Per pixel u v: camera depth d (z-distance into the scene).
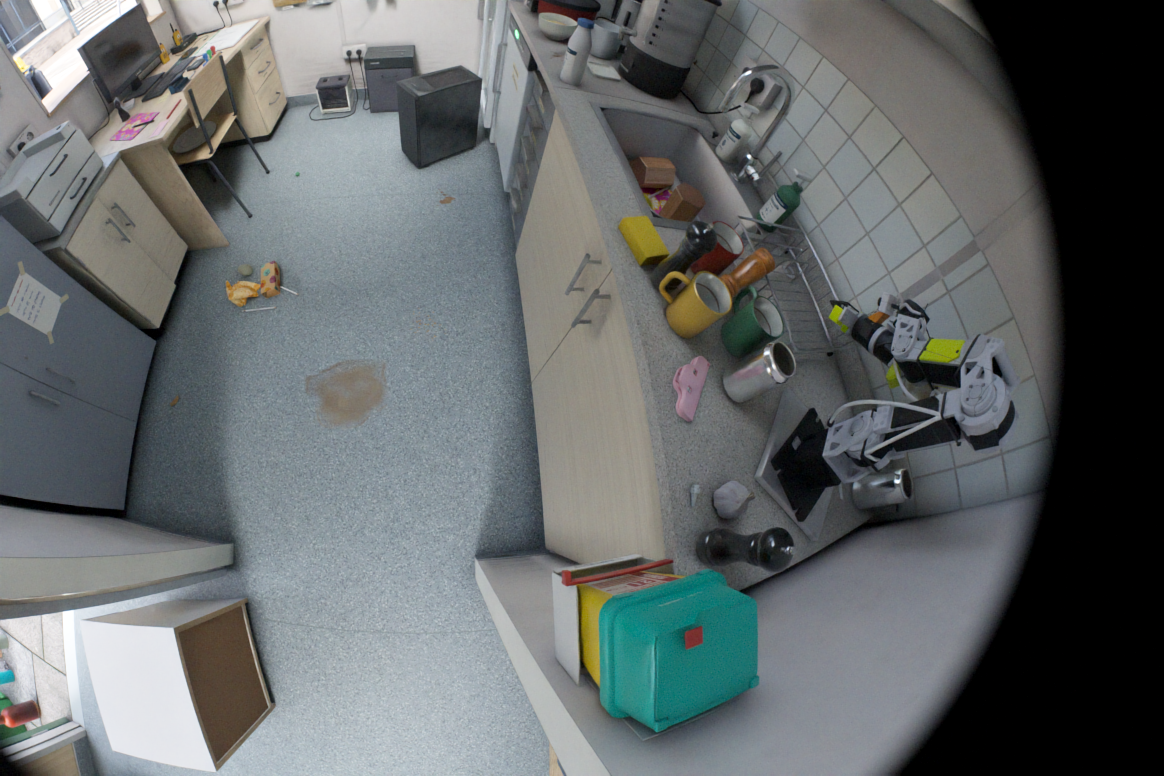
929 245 0.300
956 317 0.255
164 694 0.509
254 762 0.701
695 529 0.408
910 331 0.301
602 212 0.647
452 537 1.177
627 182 0.693
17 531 0.386
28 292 0.656
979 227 0.189
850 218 0.482
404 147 1.929
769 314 0.483
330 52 1.914
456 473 1.276
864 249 0.457
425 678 0.947
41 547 0.379
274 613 1.002
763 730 0.116
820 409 0.490
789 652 0.192
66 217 0.778
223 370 1.384
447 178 1.922
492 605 0.706
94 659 0.493
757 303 0.489
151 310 1.291
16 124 0.625
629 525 0.573
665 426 0.472
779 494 0.409
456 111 1.731
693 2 0.610
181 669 0.557
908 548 0.230
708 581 0.238
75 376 0.872
